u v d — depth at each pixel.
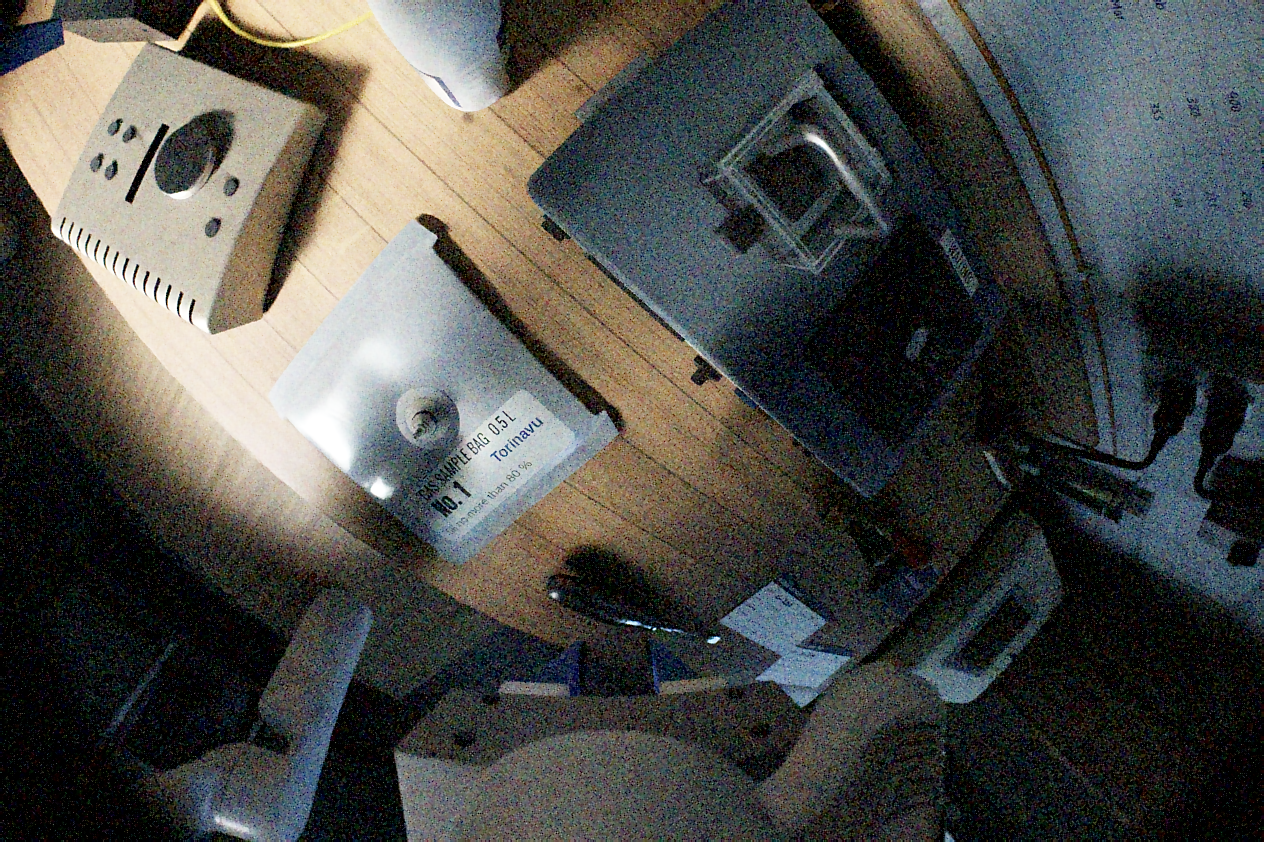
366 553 0.416
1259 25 0.056
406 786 0.056
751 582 0.329
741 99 0.177
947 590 0.471
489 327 0.233
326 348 0.211
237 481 0.355
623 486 0.281
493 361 0.238
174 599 0.852
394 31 0.124
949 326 0.229
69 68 0.109
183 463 0.328
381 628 0.435
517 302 0.243
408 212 0.218
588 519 0.279
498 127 0.223
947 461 0.367
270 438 0.212
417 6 0.112
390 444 0.231
